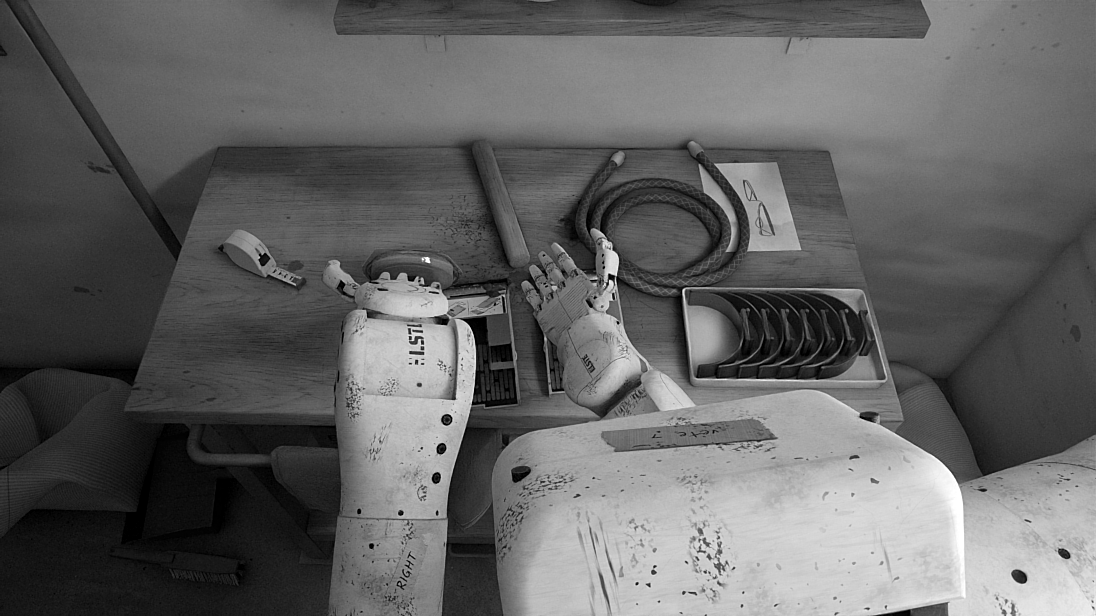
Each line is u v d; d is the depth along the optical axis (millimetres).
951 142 1218
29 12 966
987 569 248
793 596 194
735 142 1227
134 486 1687
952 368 1837
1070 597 242
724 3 887
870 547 193
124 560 1638
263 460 972
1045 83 1116
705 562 190
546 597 187
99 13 1042
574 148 1244
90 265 1538
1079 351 1402
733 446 213
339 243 1109
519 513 195
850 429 214
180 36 1072
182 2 1026
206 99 1169
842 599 195
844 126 1194
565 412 953
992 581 245
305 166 1197
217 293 1060
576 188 1167
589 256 1093
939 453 1548
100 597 1595
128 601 1590
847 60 1089
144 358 1001
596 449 225
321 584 1609
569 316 840
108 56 1103
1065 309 1442
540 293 1031
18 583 1611
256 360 998
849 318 1004
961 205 1344
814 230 1118
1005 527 260
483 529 1473
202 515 1690
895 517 193
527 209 1144
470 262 1088
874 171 1277
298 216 1139
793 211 1139
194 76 1132
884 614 211
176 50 1093
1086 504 267
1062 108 1155
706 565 190
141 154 1271
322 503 1037
